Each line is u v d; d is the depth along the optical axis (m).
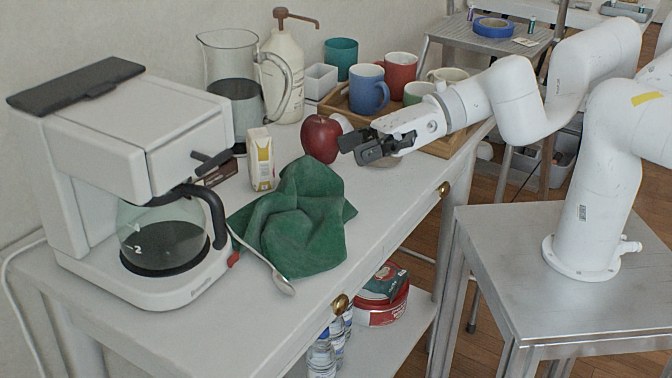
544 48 1.608
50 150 0.704
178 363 0.715
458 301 1.212
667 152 0.786
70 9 0.863
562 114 0.961
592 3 2.076
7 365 0.974
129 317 0.774
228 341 0.745
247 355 0.728
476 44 1.591
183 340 0.744
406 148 0.945
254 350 0.734
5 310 0.937
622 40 0.999
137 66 0.793
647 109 0.798
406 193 1.029
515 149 2.586
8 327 0.952
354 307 1.500
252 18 1.214
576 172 0.914
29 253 0.872
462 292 1.199
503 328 0.919
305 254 0.872
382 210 0.986
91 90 0.733
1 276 0.851
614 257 0.979
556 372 1.387
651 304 0.917
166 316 0.777
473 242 1.032
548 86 1.027
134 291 0.766
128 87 0.766
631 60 1.031
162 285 0.773
